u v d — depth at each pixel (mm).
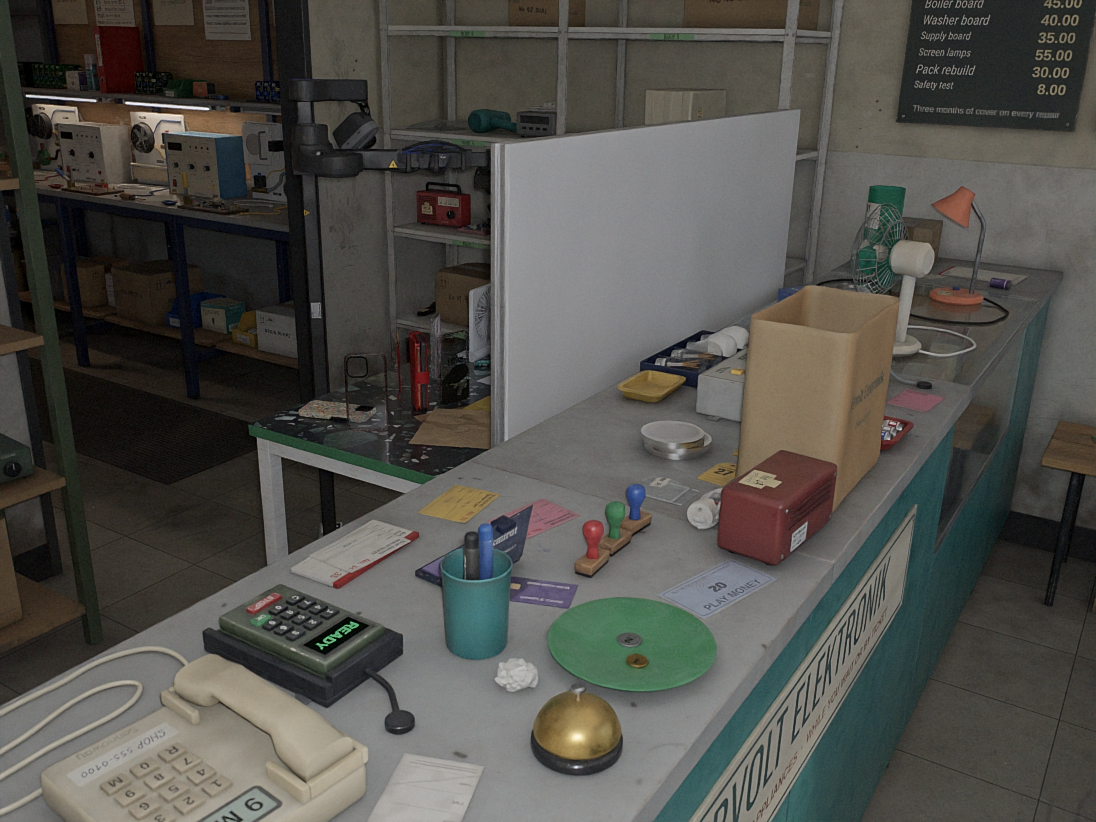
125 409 4296
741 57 3335
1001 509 3033
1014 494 3246
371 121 2562
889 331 1455
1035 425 3153
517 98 3841
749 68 3330
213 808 779
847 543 1301
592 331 1928
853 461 1431
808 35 2968
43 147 5191
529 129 3456
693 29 2991
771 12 2913
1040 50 2853
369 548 1246
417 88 3883
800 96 3266
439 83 3987
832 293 1532
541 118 3418
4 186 2200
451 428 2070
